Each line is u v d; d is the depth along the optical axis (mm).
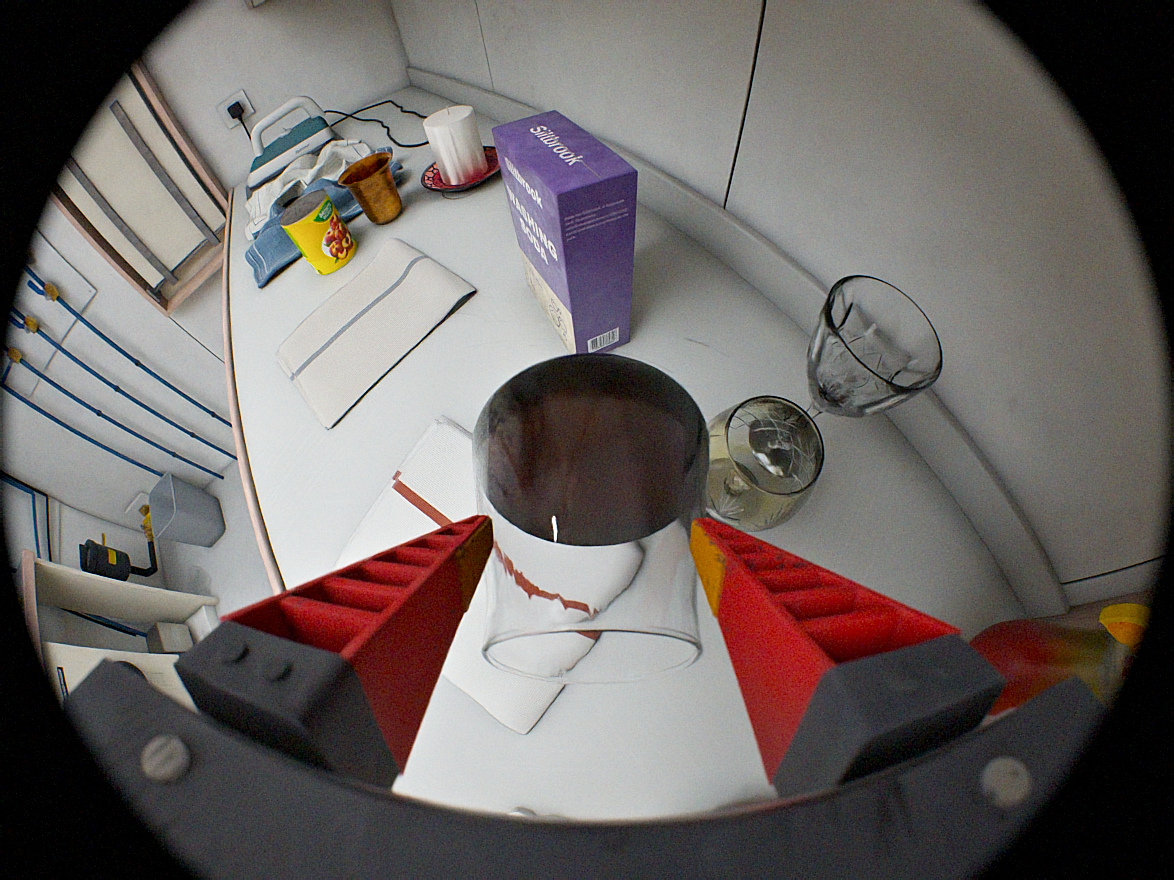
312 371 396
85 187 312
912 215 218
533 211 265
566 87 437
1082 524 171
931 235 213
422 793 237
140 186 457
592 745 255
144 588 779
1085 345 132
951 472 296
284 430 377
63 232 335
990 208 156
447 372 390
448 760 251
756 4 181
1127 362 100
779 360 376
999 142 120
